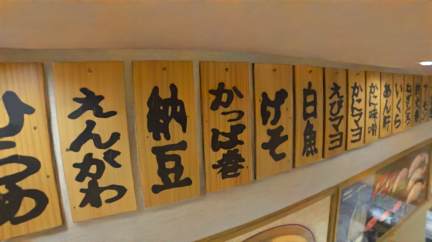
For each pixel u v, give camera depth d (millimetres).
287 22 418
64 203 539
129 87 609
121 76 579
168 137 653
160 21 385
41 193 497
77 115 531
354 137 1137
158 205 668
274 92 833
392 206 1528
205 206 748
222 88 727
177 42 570
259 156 819
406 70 1510
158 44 578
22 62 466
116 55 585
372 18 371
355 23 408
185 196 690
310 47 687
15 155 468
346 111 1102
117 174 588
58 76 503
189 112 679
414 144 1692
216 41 582
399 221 1618
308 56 891
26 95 472
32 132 483
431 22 391
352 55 845
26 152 478
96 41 482
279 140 861
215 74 712
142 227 646
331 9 336
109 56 576
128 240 627
